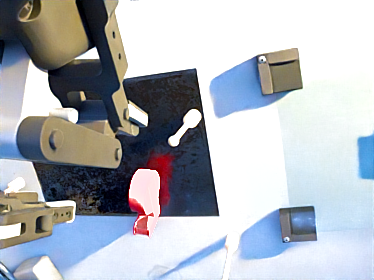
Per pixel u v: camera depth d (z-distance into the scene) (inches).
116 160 4.99
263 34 15.63
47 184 22.59
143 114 6.59
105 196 21.62
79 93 5.21
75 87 4.63
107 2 3.61
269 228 19.47
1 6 2.42
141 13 16.69
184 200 20.18
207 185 19.40
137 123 6.62
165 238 21.68
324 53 15.24
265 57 15.26
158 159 19.57
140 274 23.58
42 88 3.37
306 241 19.18
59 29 3.20
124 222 22.05
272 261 20.31
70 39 3.44
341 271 19.37
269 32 15.53
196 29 16.33
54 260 25.53
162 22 16.60
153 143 19.27
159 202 20.70
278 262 20.23
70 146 3.49
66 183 22.09
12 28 2.75
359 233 18.15
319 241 18.97
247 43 15.98
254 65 16.28
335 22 14.61
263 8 15.19
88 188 21.74
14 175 23.16
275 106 16.76
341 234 18.45
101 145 4.37
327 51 15.17
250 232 19.89
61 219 11.37
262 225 19.51
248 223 19.69
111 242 23.08
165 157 19.41
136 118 6.11
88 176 21.37
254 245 20.18
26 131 2.93
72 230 23.65
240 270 21.18
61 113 3.49
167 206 20.66
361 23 14.33
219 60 16.62
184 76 17.36
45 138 2.99
